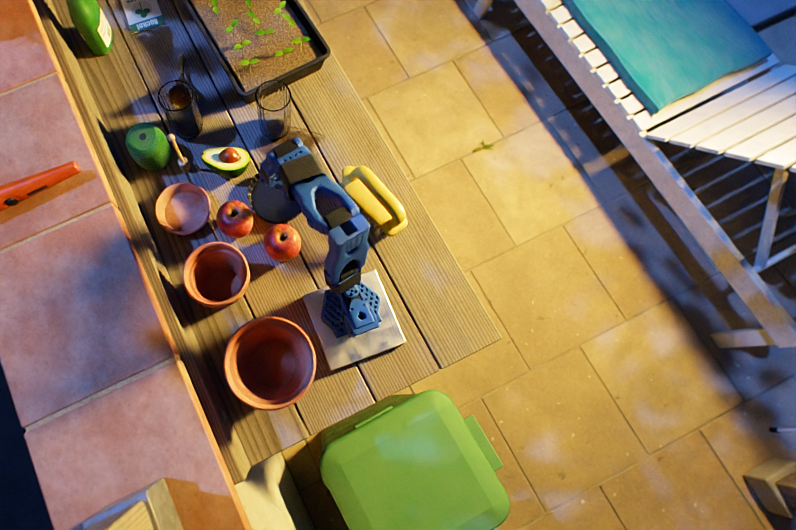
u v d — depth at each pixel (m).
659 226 1.678
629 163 1.740
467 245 1.668
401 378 0.719
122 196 0.702
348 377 0.721
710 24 1.475
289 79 0.823
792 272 1.630
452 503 0.972
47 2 0.841
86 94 0.791
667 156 1.746
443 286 0.754
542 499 1.459
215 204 0.794
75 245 0.631
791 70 1.446
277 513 0.903
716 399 1.528
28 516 0.713
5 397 0.771
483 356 1.570
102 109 0.842
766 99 1.369
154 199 0.797
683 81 1.427
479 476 0.986
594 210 1.697
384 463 0.992
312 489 1.474
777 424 1.507
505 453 1.494
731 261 1.366
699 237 1.424
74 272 0.622
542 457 1.490
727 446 1.492
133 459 0.563
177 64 0.864
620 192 1.712
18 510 0.708
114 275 0.620
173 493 0.553
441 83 1.834
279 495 1.038
